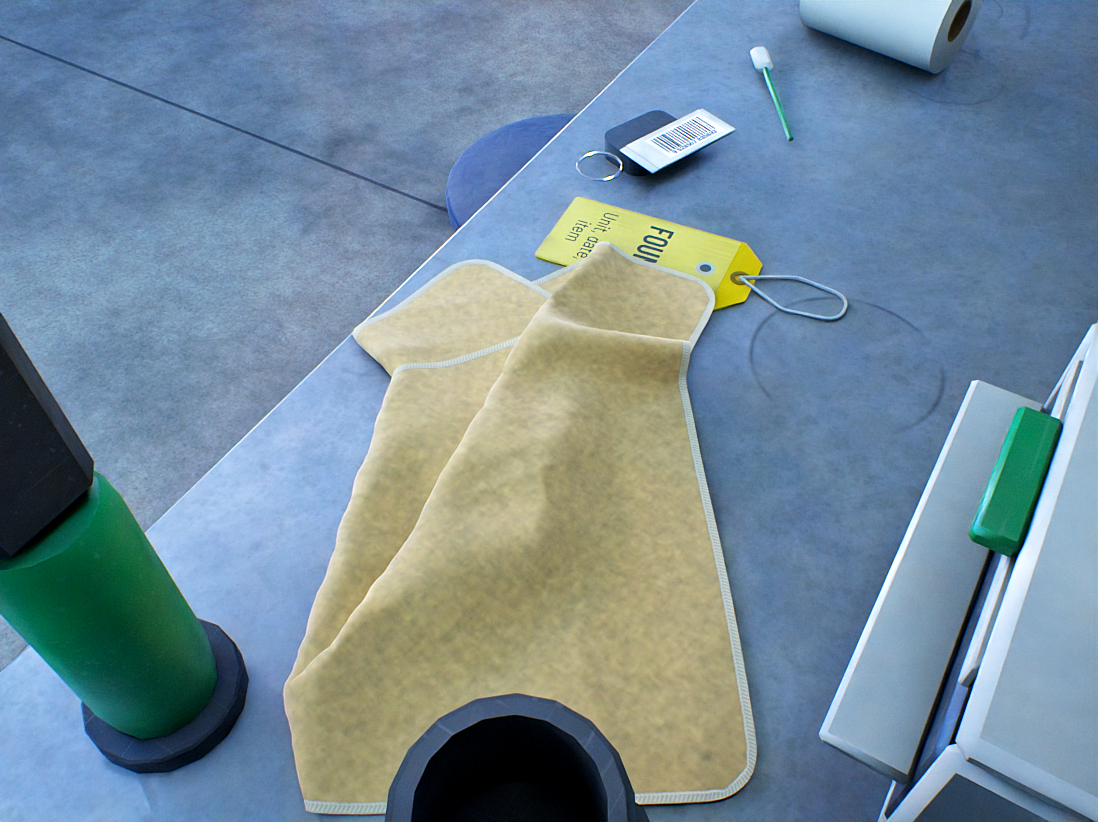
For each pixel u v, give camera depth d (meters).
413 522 0.419
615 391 0.468
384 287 1.851
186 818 0.343
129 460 1.585
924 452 0.446
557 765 0.244
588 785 0.235
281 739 0.362
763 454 0.446
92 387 1.691
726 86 0.650
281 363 1.724
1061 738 0.246
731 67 0.666
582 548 0.411
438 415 0.450
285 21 2.527
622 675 0.375
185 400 1.669
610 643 0.383
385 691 0.369
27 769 0.355
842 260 0.534
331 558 0.404
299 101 2.277
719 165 0.592
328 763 0.349
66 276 1.883
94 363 1.729
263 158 2.130
